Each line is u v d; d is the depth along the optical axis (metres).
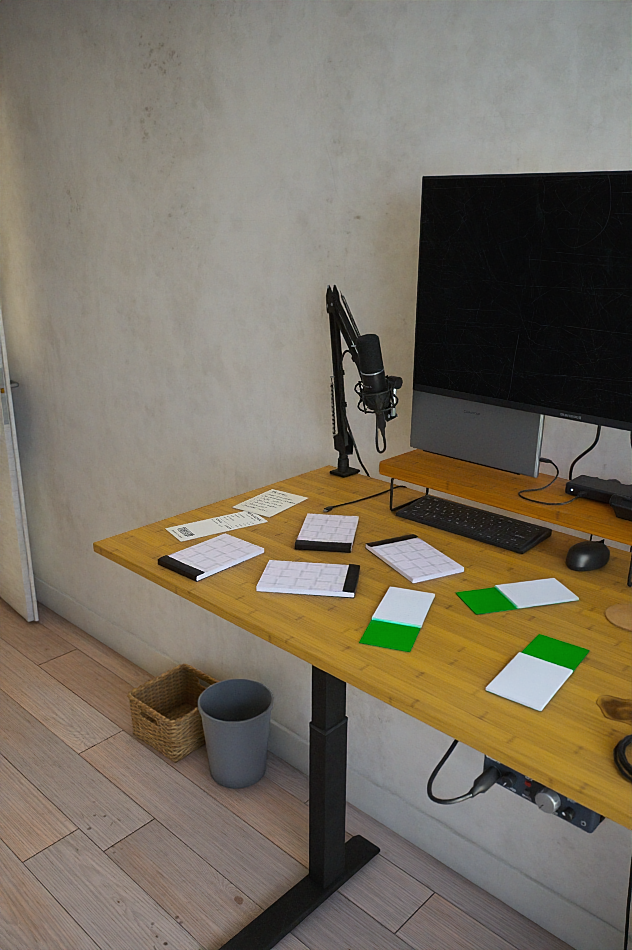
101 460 3.016
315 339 2.107
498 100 1.607
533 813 1.972
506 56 1.574
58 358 3.060
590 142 1.501
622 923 1.865
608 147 1.481
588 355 1.387
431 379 1.628
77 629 3.437
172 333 2.529
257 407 2.330
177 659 2.972
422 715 1.053
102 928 2.013
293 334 2.159
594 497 1.484
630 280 1.308
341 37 1.830
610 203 1.301
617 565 1.482
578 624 1.270
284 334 2.183
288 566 1.447
